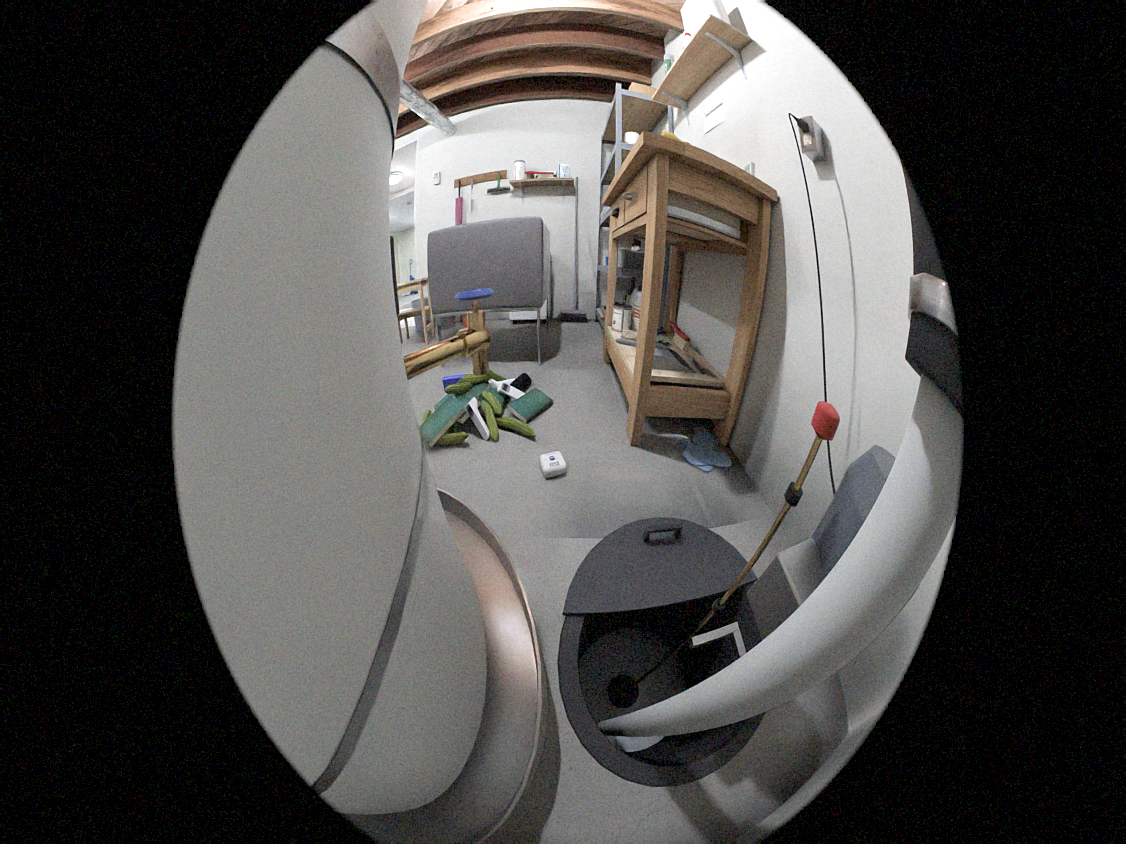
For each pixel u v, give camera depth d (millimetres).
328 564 58
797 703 166
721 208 535
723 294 880
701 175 492
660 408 841
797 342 494
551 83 1311
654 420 1022
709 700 109
